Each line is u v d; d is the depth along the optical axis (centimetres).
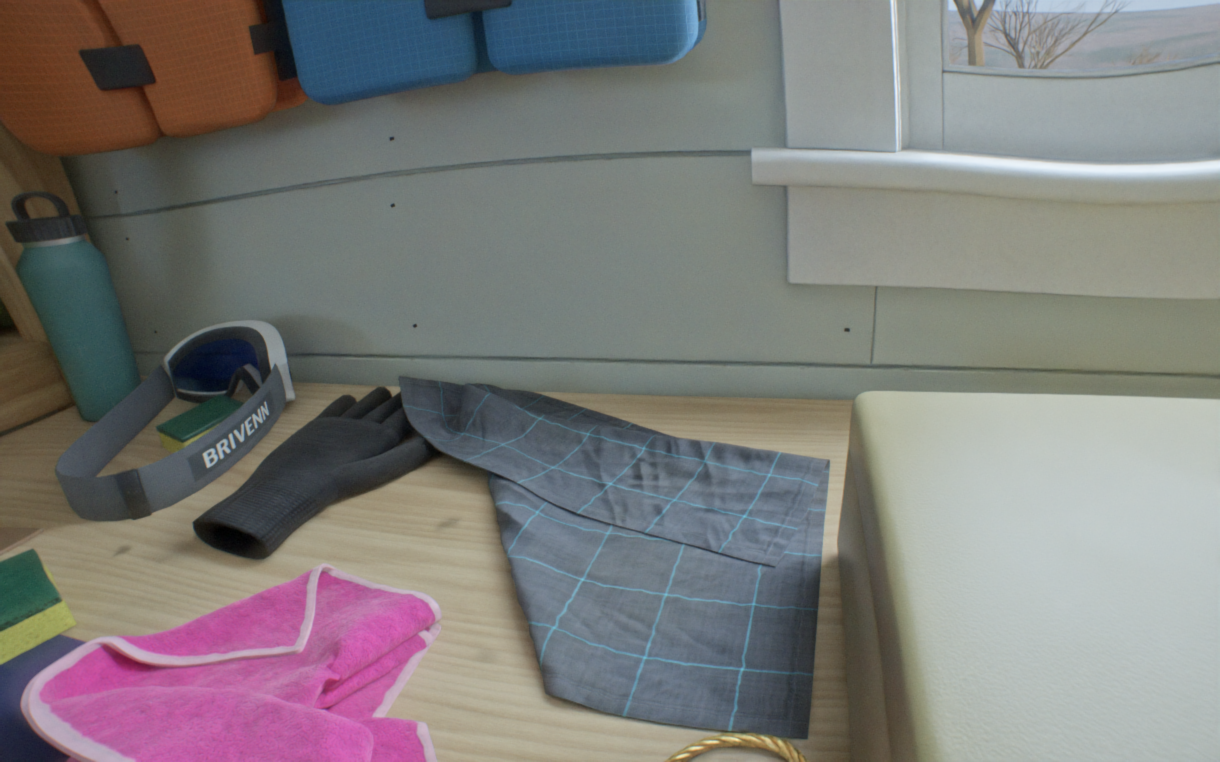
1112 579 19.2
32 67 52.3
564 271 60.6
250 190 63.8
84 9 49.3
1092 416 29.6
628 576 37.8
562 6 43.0
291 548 41.3
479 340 64.9
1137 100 47.9
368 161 60.1
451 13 44.2
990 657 17.1
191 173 64.5
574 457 50.5
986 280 51.2
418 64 47.2
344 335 68.0
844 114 48.8
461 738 27.5
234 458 51.3
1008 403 31.8
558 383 64.9
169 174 65.2
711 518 42.3
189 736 23.9
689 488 45.7
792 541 39.6
